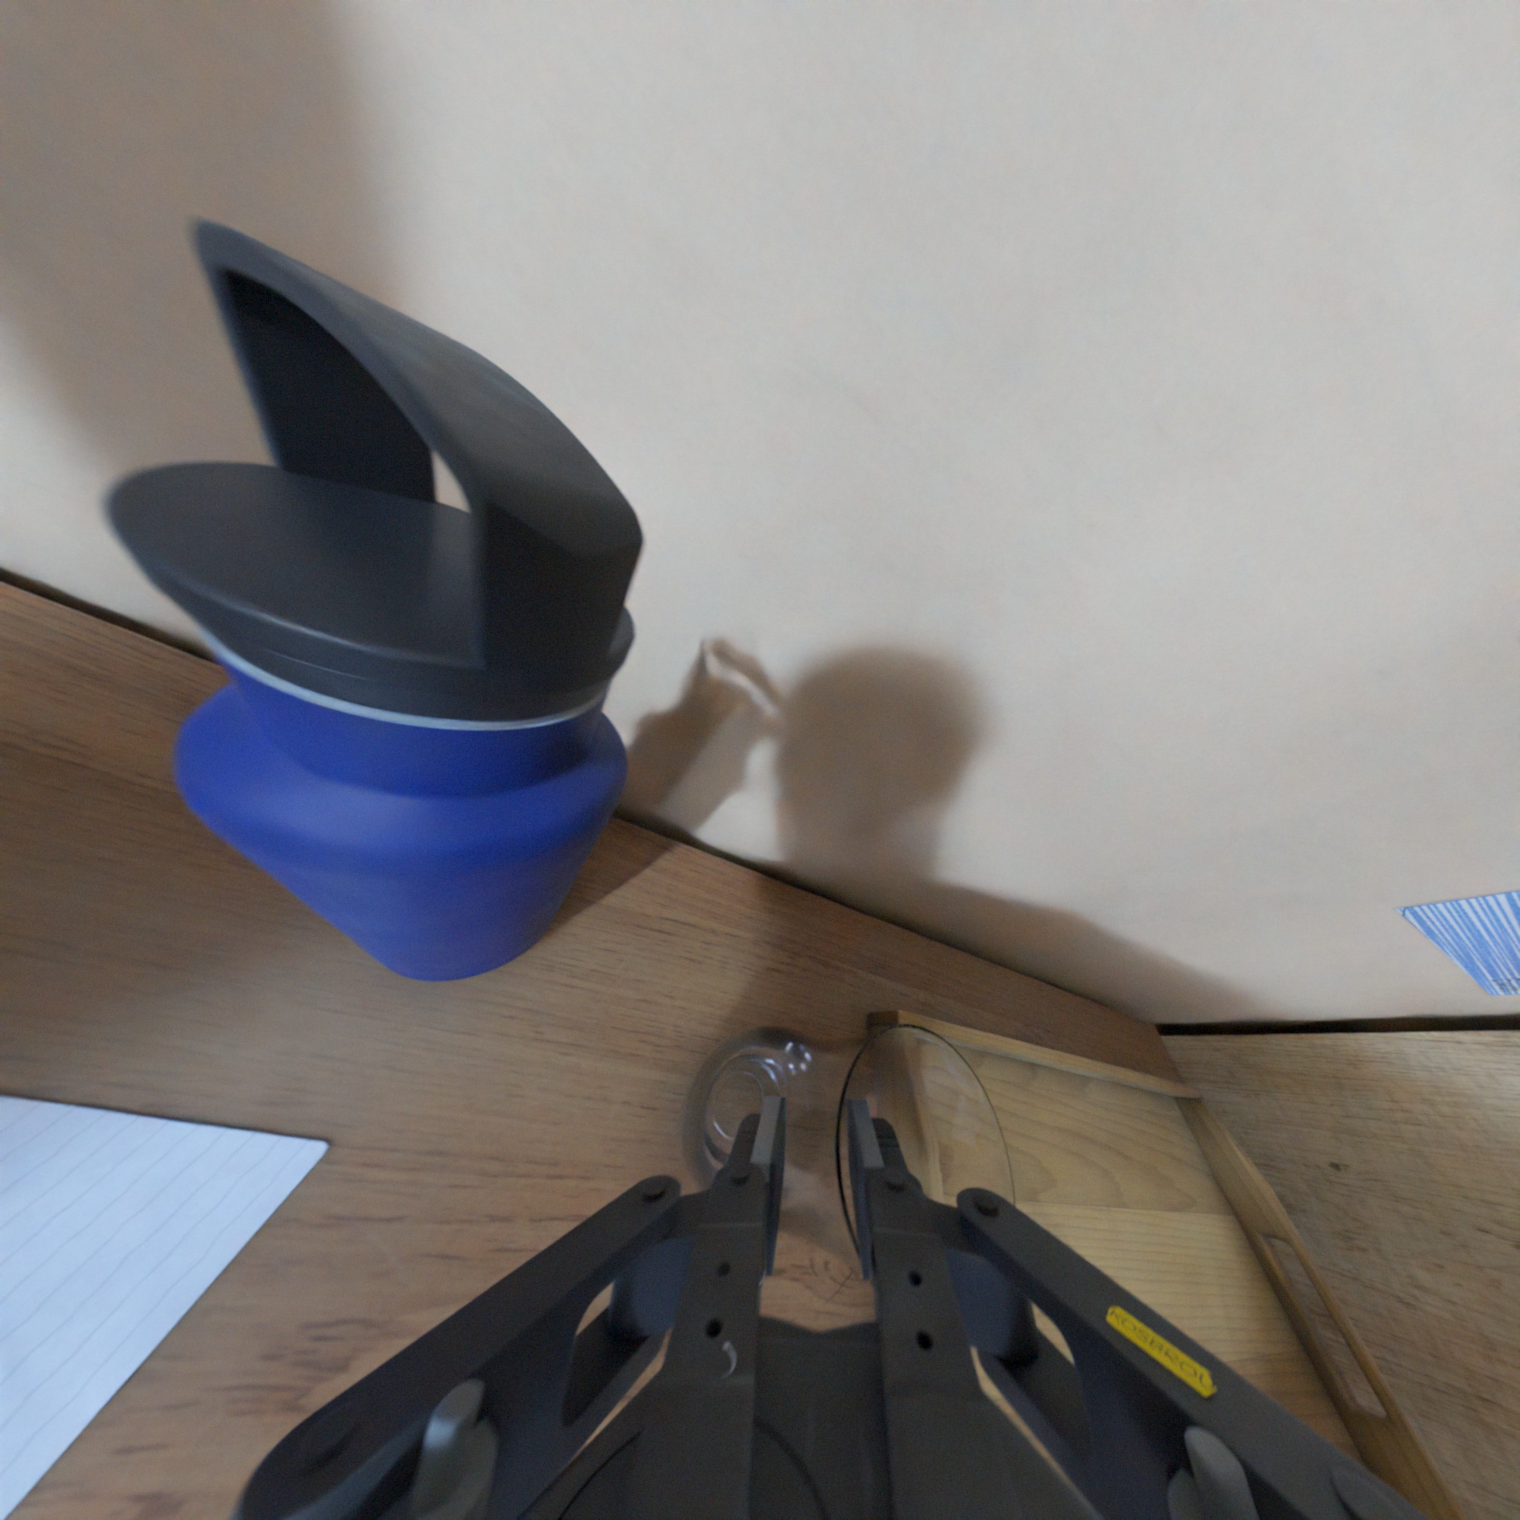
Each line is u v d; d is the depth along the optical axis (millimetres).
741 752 236
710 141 85
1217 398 102
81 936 140
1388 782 184
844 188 87
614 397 120
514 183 93
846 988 288
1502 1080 329
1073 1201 258
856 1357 53
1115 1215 267
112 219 107
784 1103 119
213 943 154
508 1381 53
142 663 202
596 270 102
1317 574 128
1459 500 110
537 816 76
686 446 127
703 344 109
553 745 68
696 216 93
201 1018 141
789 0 73
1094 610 146
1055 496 123
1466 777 176
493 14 78
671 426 123
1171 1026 527
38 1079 119
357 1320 120
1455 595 127
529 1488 52
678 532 147
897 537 137
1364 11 67
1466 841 204
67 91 93
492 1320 56
